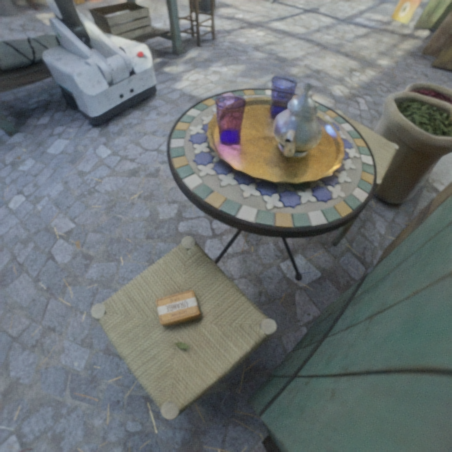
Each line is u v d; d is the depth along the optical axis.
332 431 0.185
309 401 0.293
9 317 0.836
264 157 0.496
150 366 0.442
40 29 2.487
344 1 3.459
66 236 1.036
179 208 1.114
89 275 0.947
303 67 1.926
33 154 1.330
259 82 1.717
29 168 1.266
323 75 1.865
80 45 1.174
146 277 0.533
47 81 1.845
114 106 1.373
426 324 0.178
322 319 0.741
